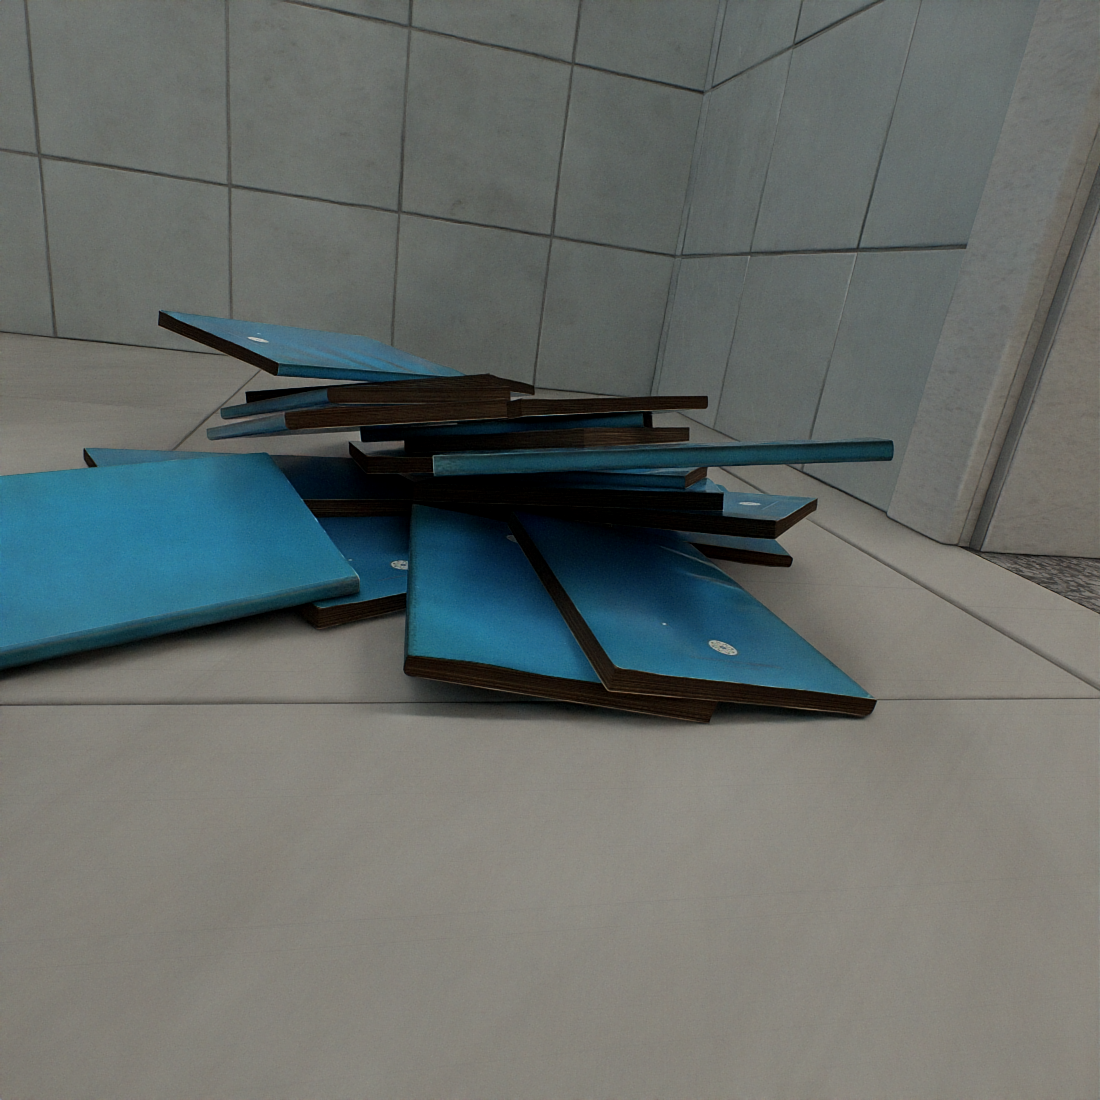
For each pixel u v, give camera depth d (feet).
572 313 3.380
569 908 0.558
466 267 3.210
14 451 1.463
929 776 0.793
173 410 2.002
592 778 0.712
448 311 3.258
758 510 1.222
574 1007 0.481
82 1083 0.400
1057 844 0.710
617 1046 0.460
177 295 3.006
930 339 1.822
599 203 3.236
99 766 0.637
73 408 1.871
